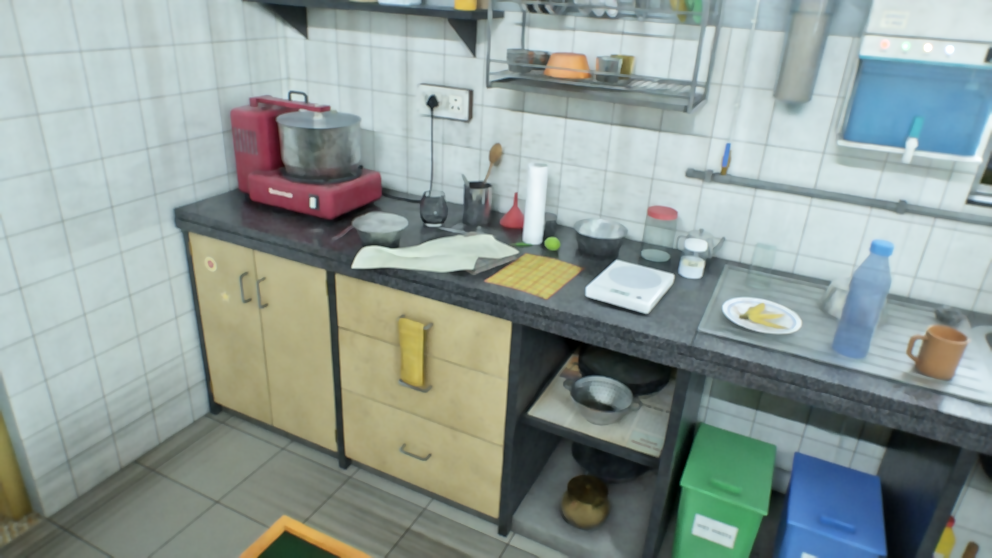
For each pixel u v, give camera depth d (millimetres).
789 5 1691
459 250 1853
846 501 1703
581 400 1912
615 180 2057
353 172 2164
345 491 2166
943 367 1387
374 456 2162
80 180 1858
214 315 2282
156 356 2231
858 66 1587
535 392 1956
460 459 1987
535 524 1997
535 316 1654
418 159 2360
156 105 2020
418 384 1901
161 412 2303
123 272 2046
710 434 1932
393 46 2244
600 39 1926
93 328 1996
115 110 1905
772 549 1954
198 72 2130
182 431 2401
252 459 2284
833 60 1683
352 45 2316
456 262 1802
